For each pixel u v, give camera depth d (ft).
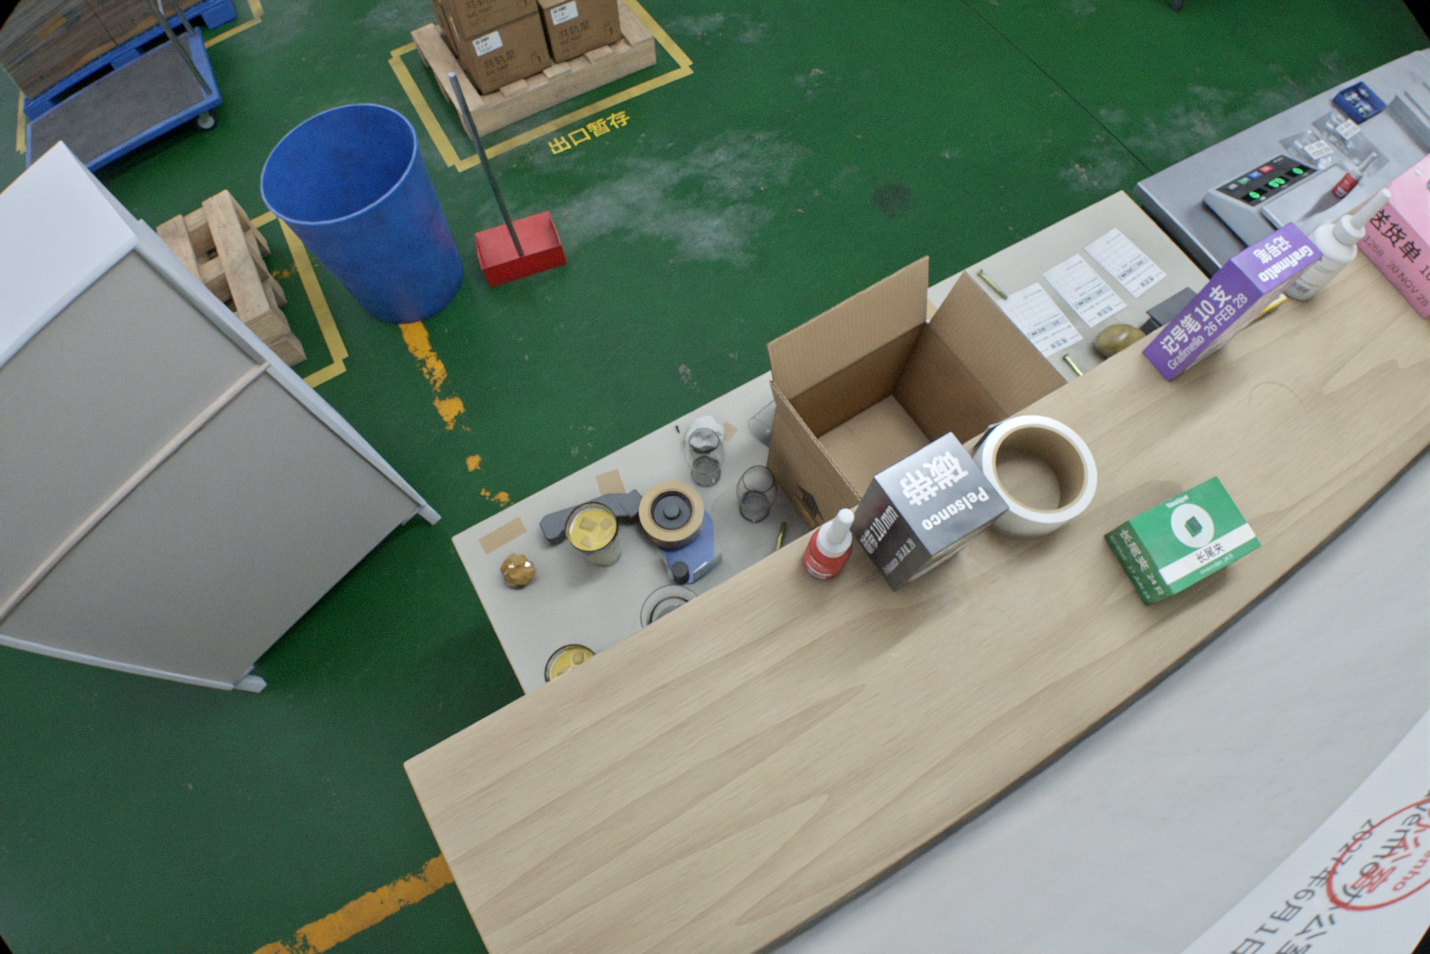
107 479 3.736
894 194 8.286
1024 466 2.103
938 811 1.770
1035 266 4.656
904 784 1.796
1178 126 8.723
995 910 1.230
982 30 9.370
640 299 7.805
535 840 1.761
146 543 4.250
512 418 7.306
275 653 6.469
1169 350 2.129
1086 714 1.846
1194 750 1.349
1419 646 1.048
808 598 1.972
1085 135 8.639
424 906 5.691
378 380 7.496
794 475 3.727
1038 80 9.003
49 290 2.922
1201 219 4.807
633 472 4.169
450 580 6.704
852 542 2.028
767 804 1.785
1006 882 1.324
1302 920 0.651
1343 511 2.033
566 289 7.868
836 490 3.282
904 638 1.929
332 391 7.460
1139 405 2.171
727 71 9.078
